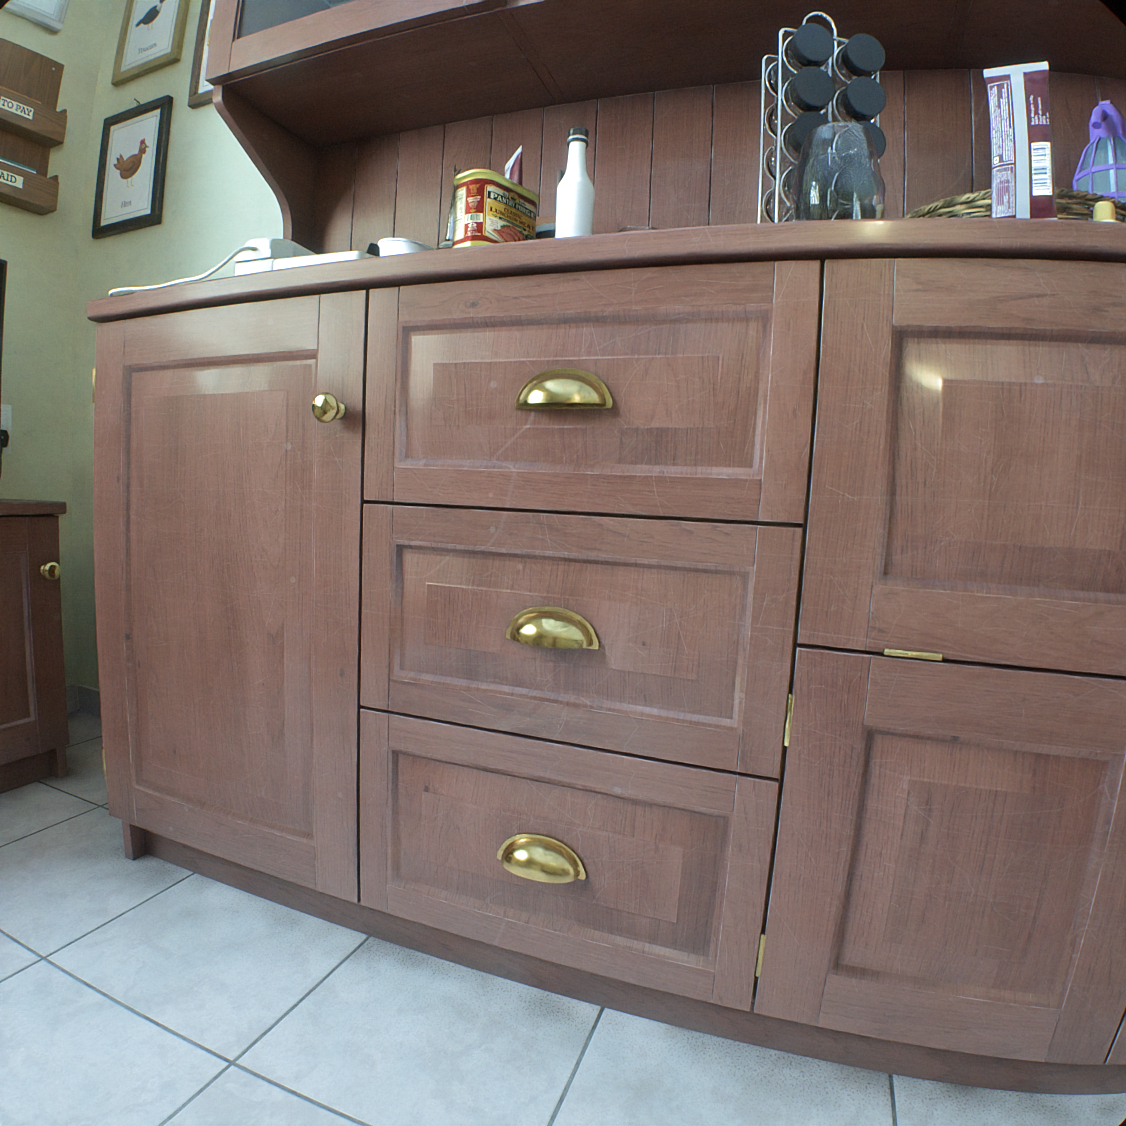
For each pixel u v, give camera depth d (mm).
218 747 886
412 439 748
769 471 615
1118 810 533
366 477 765
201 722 893
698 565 646
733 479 627
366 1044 695
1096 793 546
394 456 751
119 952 794
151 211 1427
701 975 679
